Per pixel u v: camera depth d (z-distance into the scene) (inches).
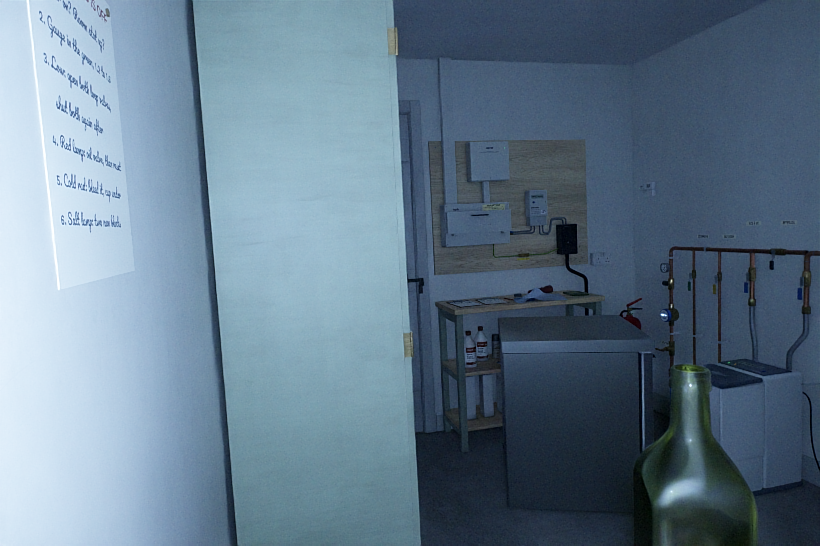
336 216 49.87
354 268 50.64
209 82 46.29
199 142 48.16
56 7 16.60
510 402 91.20
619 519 88.48
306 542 51.37
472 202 128.24
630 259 141.27
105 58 21.33
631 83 137.58
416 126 123.46
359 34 49.20
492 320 132.53
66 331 15.73
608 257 137.74
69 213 16.45
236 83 46.84
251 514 49.86
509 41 114.43
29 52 14.60
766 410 92.65
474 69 126.73
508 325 104.29
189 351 35.60
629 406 88.03
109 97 21.49
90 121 19.00
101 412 18.16
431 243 127.13
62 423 15.00
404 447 53.19
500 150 125.86
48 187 15.12
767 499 92.22
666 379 132.74
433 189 125.57
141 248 25.05
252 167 47.68
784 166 98.17
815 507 89.01
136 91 26.26
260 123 47.58
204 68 46.11
